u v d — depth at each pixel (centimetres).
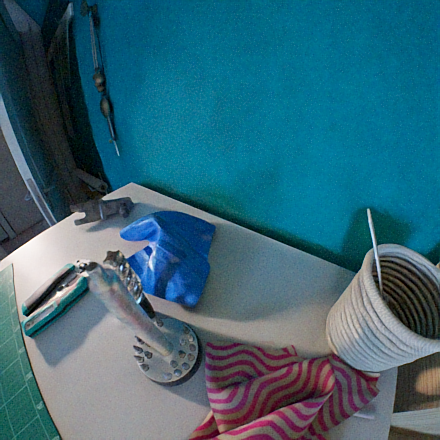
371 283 12.4
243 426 10.7
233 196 42.4
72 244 34.4
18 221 185.2
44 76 77.4
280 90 24.3
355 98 18.6
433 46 8.6
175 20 25.0
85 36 40.5
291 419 10.5
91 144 81.4
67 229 38.8
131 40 32.8
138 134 51.7
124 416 12.2
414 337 7.9
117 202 41.7
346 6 12.0
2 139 135.8
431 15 6.6
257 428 10.2
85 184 120.6
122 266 15.6
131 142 56.4
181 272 24.7
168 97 37.4
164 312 23.4
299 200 32.9
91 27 34.5
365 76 16.2
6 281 23.7
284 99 24.7
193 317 22.9
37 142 71.0
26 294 22.7
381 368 12.0
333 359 16.0
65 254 31.8
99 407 12.4
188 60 29.3
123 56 37.3
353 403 11.4
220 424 11.6
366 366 13.2
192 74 30.8
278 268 29.4
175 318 22.7
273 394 13.5
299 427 10.0
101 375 15.4
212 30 23.4
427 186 17.3
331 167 26.1
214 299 25.2
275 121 27.7
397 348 9.4
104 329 20.5
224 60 26.0
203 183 46.1
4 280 23.7
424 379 10.4
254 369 16.6
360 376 13.6
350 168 24.2
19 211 183.8
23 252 31.3
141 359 15.8
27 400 10.0
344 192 26.7
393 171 20.0
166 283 23.6
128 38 32.9
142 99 42.5
